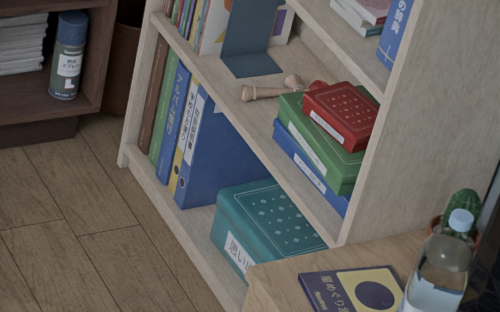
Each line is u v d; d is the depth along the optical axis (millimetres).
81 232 2877
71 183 3001
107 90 3201
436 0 2045
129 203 2986
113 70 3161
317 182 2454
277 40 2821
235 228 2723
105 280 2774
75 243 2845
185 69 2780
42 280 2737
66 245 2835
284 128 2515
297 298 2182
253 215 2718
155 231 2928
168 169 2920
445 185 2350
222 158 2853
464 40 2134
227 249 2773
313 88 2665
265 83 2706
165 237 2918
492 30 2152
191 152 2810
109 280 2776
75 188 2990
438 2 2050
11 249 2792
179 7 2786
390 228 2350
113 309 2711
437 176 2322
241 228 2704
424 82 2150
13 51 3041
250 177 2934
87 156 3090
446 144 2279
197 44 2732
